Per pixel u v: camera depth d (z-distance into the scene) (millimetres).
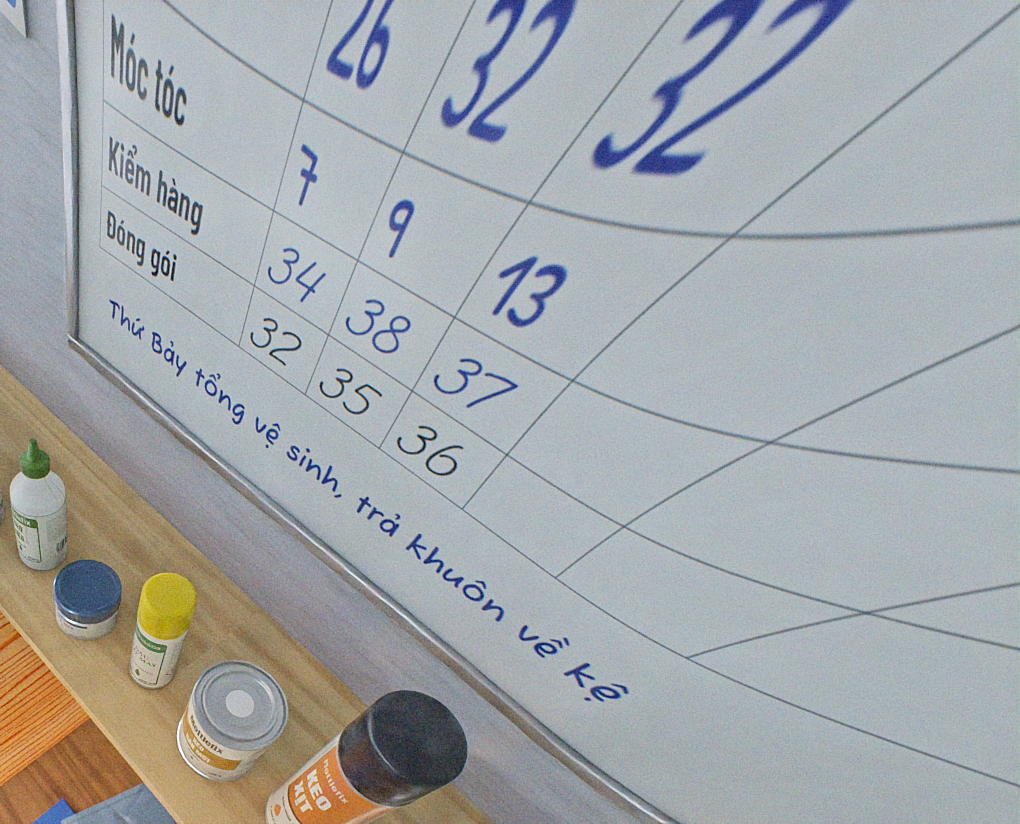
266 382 569
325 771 424
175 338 634
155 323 646
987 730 381
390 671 663
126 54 507
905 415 329
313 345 507
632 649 438
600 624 444
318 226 447
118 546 714
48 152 642
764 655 397
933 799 409
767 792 446
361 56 387
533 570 460
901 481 339
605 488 394
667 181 328
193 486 763
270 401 578
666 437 363
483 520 471
